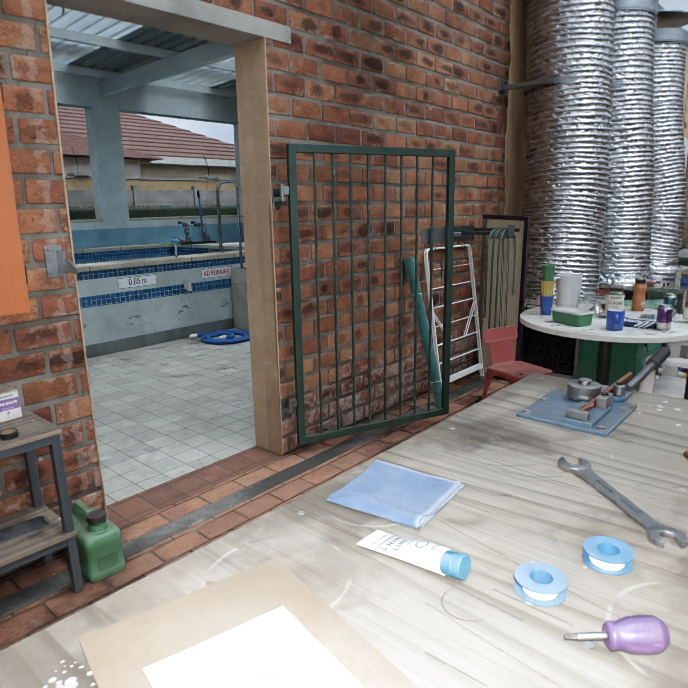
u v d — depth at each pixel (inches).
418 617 22.85
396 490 32.86
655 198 226.78
